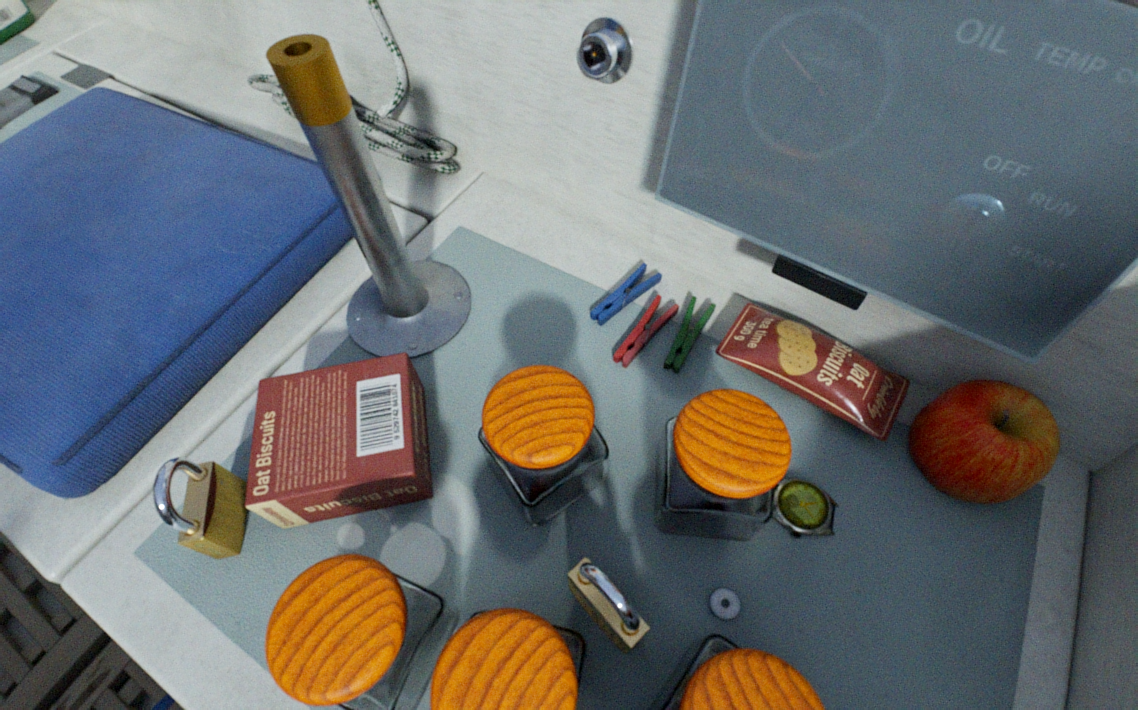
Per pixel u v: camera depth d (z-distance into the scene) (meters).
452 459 0.383
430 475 0.371
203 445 0.393
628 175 0.459
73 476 0.347
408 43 0.517
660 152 0.429
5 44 0.736
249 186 0.473
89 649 0.644
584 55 0.400
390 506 0.362
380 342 0.436
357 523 0.359
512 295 0.465
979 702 0.298
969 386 0.342
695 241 0.458
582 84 0.434
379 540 0.353
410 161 0.539
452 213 0.524
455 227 0.513
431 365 0.427
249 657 0.317
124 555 0.350
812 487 0.362
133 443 0.377
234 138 0.515
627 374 0.420
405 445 0.335
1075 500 0.361
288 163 0.492
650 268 0.481
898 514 0.357
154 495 0.294
